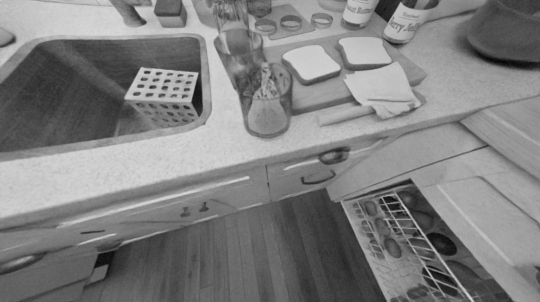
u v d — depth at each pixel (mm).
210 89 321
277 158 263
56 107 360
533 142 266
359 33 393
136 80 374
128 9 407
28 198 216
